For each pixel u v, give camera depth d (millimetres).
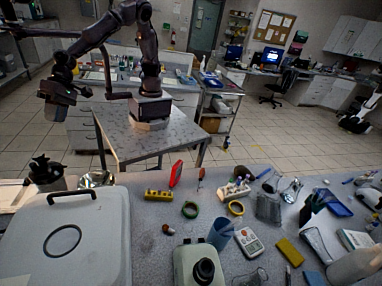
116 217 410
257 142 2895
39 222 373
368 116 4562
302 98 4584
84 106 1666
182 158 2263
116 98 886
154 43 733
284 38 4120
